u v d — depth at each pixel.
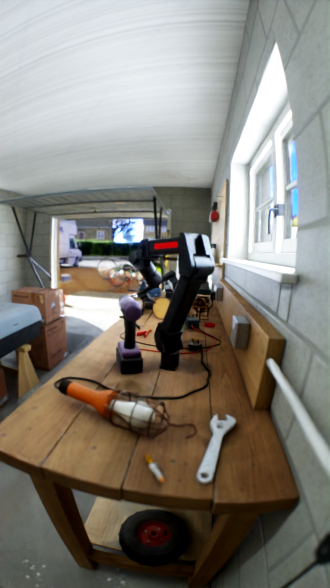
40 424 0.456
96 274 12.280
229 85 1.123
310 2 0.155
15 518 0.737
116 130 1.880
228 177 1.650
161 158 2.599
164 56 0.906
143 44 0.806
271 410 0.540
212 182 3.452
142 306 1.429
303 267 0.447
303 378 0.398
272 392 0.535
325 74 0.236
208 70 1.002
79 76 1.055
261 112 0.824
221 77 1.053
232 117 1.308
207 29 0.664
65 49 0.784
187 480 0.343
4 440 0.380
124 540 0.568
